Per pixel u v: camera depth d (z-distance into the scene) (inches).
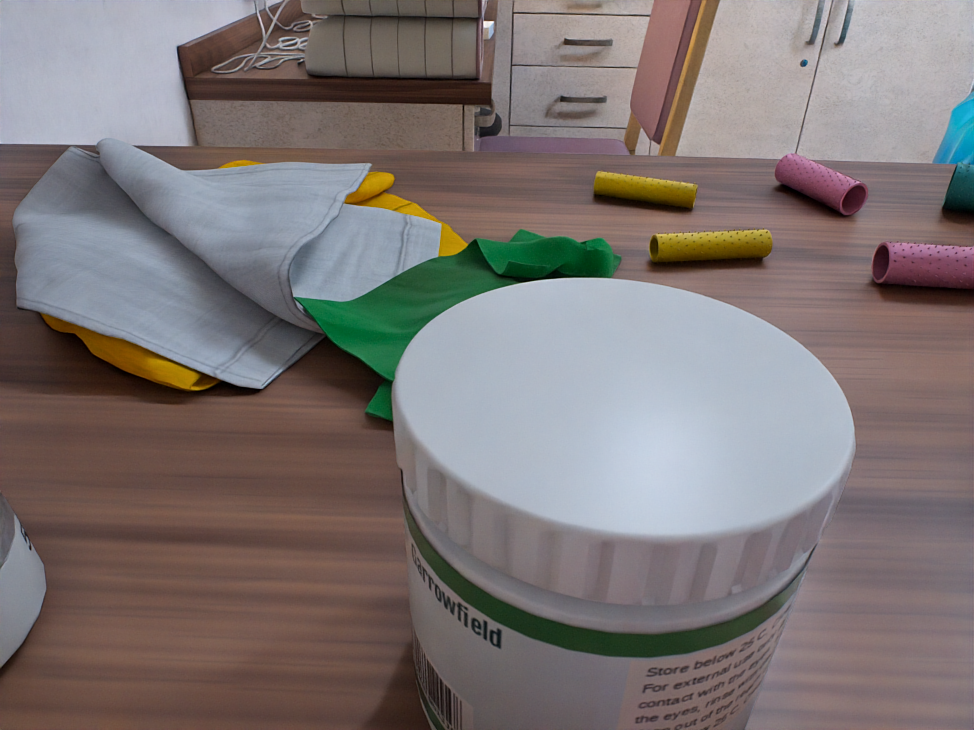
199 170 18.89
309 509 8.65
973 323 12.79
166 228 12.78
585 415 4.71
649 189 17.30
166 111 45.90
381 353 10.94
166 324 11.15
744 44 91.91
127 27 40.71
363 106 49.00
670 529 3.87
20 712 6.41
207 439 9.73
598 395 4.91
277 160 20.12
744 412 4.77
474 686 5.14
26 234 12.94
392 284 13.04
